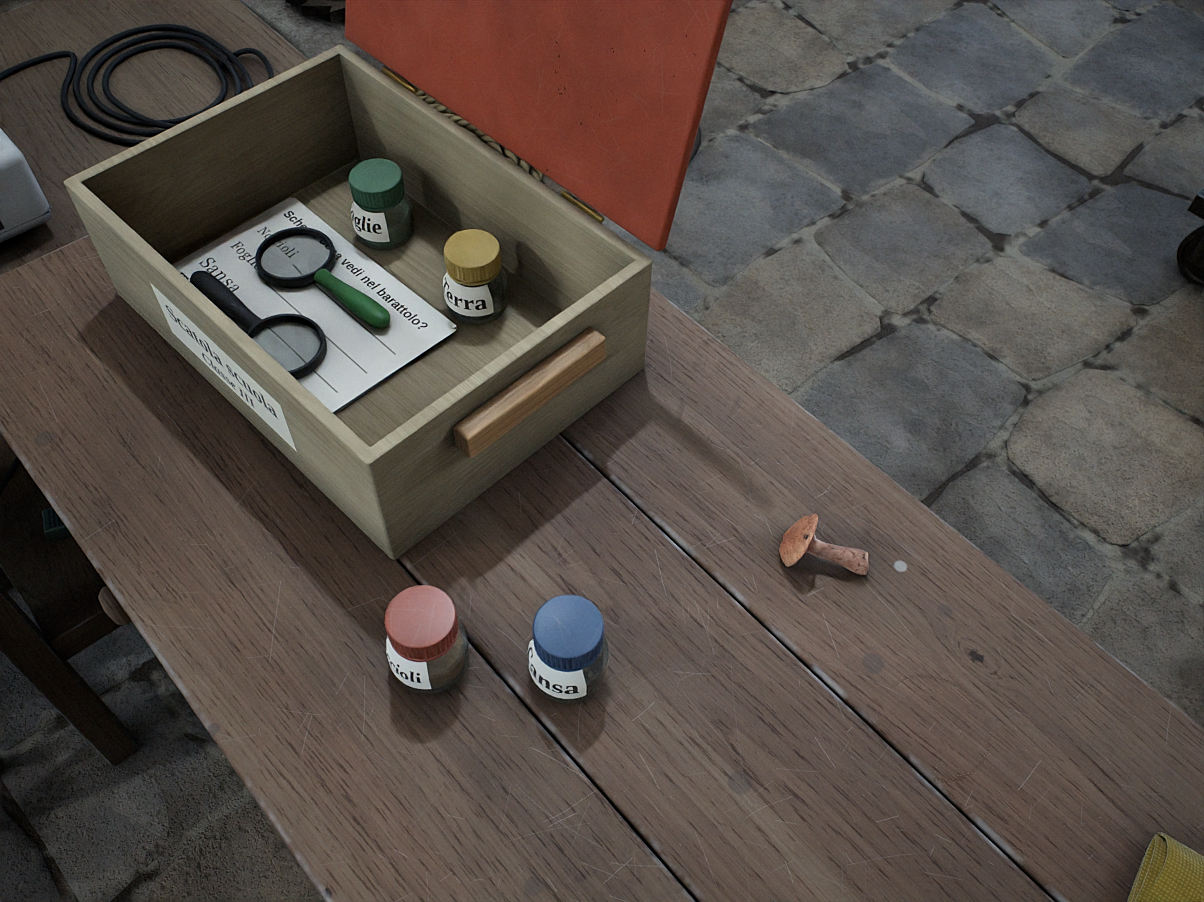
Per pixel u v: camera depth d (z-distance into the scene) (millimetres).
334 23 2332
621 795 614
